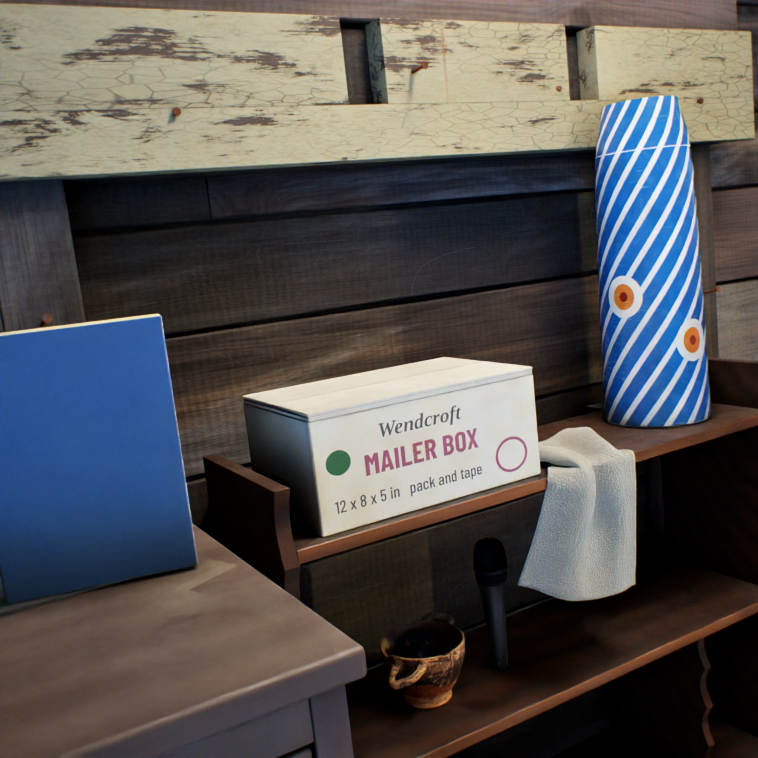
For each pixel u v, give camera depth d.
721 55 1.439
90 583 0.737
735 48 1.455
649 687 1.383
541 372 1.467
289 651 0.589
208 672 0.572
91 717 0.530
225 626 0.640
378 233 1.284
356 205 1.264
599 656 1.188
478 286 1.386
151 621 0.664
